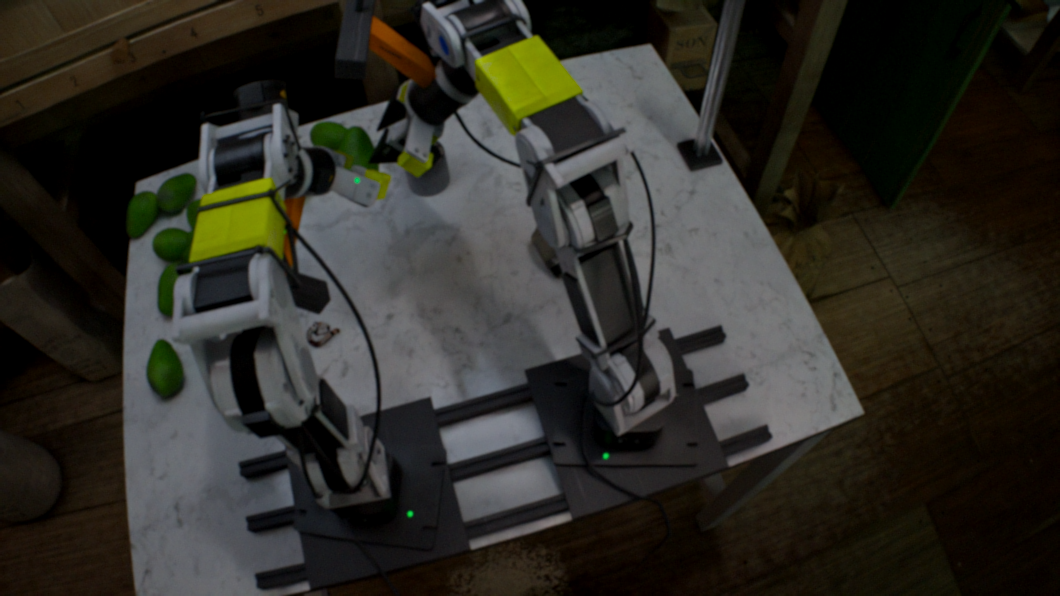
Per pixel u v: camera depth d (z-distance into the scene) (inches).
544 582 61.52
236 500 30.99
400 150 27.63
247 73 75.97
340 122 43.86
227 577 28.98
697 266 37.15
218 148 20.52
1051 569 57.88
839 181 85.56
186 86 54.96
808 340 34.62
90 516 64.44
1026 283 76.67
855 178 85.85
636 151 41.58
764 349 34.45
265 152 20.46
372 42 23.68
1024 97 96.23
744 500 50.94
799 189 62.35
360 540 28.72
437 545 28.93
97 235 85.27
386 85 47.16
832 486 65.05
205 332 16.58
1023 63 93.21
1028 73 92.87
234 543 29.87
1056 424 66.46
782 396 33.08
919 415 68.39
